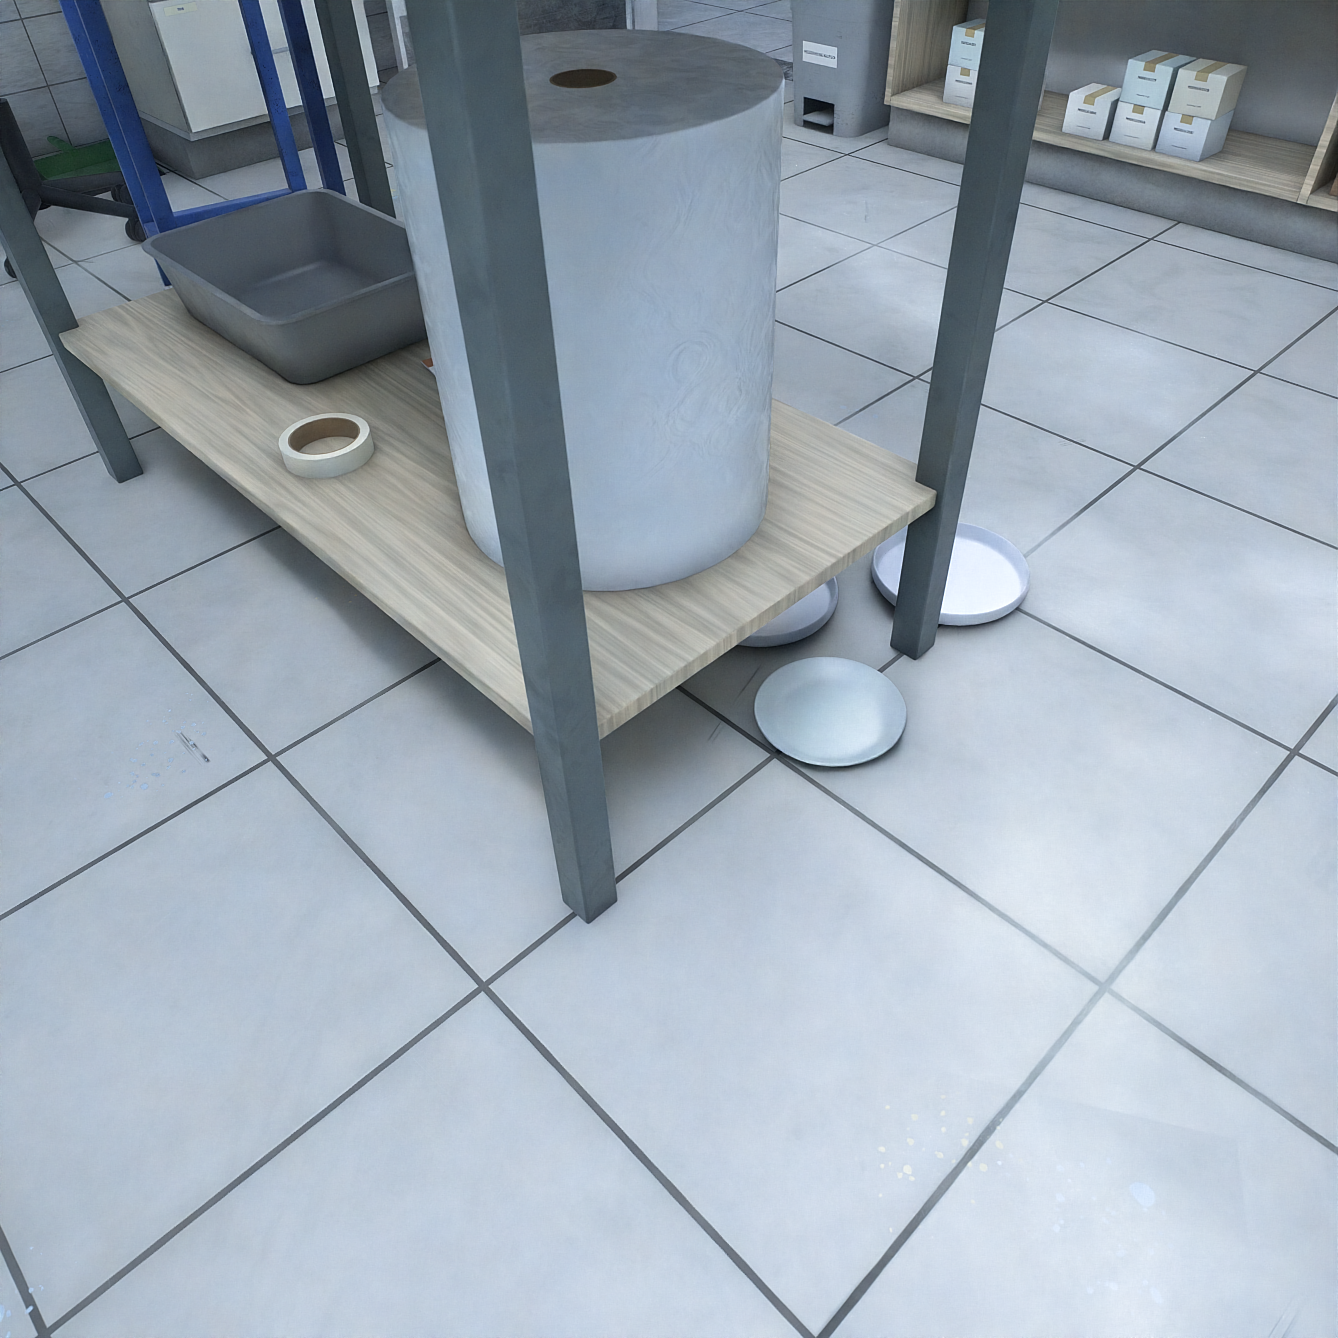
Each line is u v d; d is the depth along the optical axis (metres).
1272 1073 0.885
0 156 1.297
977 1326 0.756
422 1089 0.896
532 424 0.644
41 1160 0.862
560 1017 0.941
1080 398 1.702
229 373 1.340
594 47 0.909
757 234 0.843
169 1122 0.882
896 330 1.895
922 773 1.135
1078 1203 0.815
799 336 1.889
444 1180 0.841
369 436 1.180
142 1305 0.782
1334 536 1.418
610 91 0.811
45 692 1.268
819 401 1.719
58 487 1.598
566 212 0.755
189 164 2.570
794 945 0.987
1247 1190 0.818
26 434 1.716
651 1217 0.816
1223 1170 0.829
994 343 1.848
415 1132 0.870
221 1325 0.771
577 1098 0.886
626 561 0.974
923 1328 0.757
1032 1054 0.903
